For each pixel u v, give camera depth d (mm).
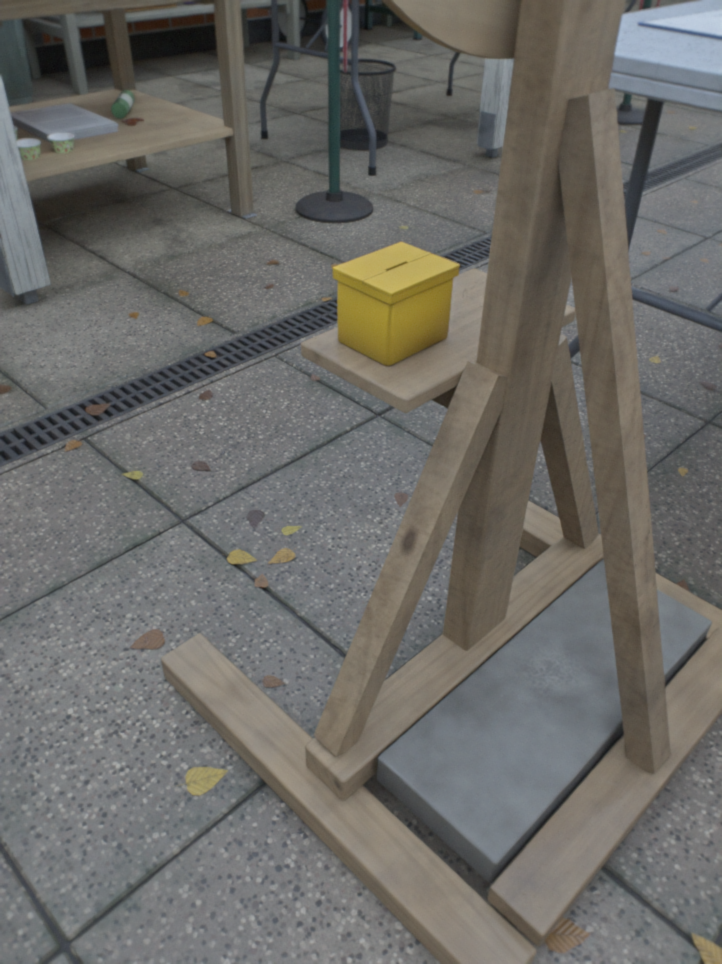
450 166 3063
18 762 1038
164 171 2942
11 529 1390
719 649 1114
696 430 1684
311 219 2580
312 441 1617
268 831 972
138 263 2288
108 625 1223
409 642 1210
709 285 2252
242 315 2047
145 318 2023
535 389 869
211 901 906
